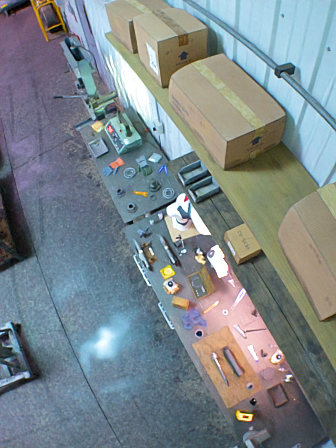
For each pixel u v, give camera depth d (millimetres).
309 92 1030
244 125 1147
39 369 3460
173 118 1439
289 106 1204
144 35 1347
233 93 1218
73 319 3703
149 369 3416
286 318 1941
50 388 3359
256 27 1091
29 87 5534
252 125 1143
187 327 2680
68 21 5714
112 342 3568
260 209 1224
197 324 2720
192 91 1237
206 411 3172
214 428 3080
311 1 752
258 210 1223
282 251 1150
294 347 1858
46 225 4244
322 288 947
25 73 5767
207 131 1229
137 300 3755
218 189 2305
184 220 2920
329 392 1706
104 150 3595
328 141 1086
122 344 3552
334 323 1023
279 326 1924
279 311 1963
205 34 1315
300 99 1113
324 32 782
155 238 3077
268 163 1307
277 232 1181
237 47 1297
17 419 3186
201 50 1400
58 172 4588
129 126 3367
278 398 2391
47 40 6210
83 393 3328
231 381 2488
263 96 1206
